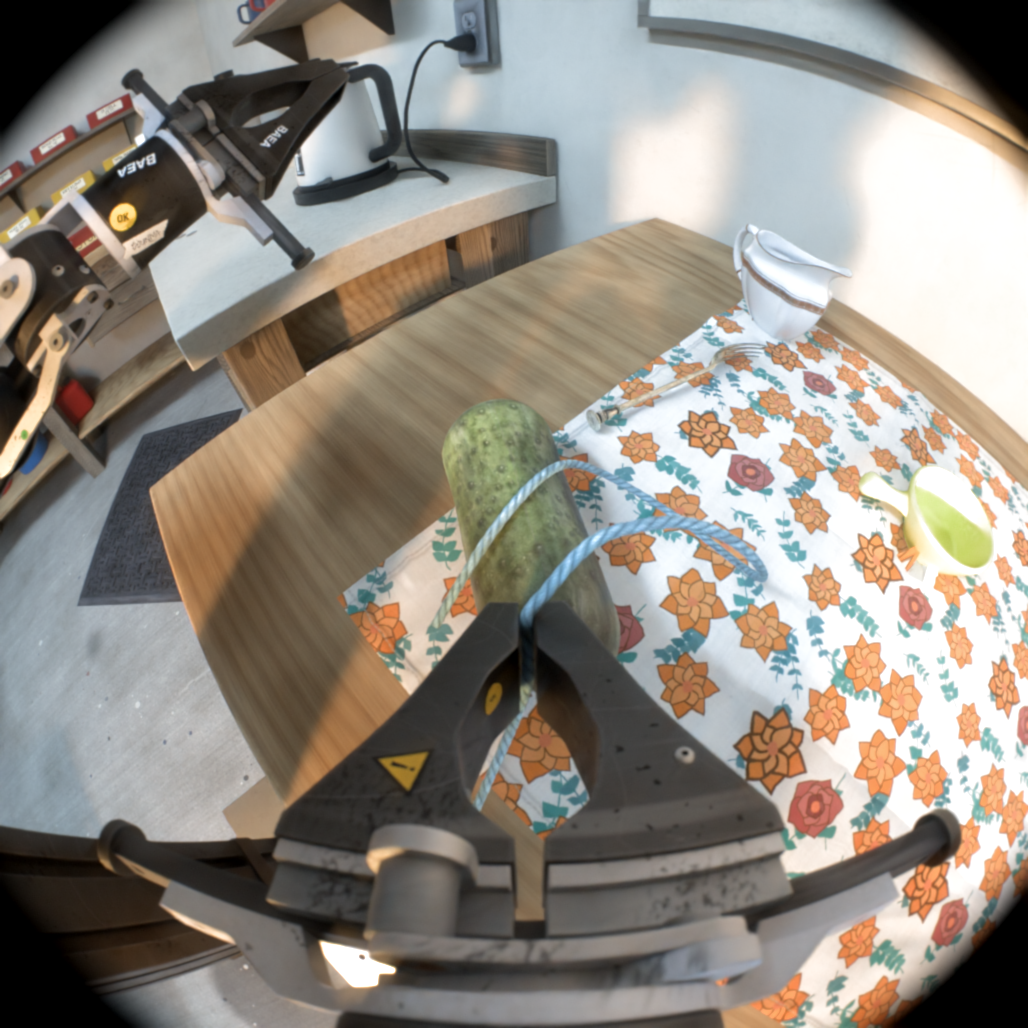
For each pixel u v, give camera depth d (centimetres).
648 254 40.8
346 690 18.6
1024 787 10.9
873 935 9.6
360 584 21.5
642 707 8.8
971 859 10.0
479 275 66.1
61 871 7.3
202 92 12.3
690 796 6.6
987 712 14.2
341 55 60.2
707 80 30.0
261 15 42.1
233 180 15.1
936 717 14.9
